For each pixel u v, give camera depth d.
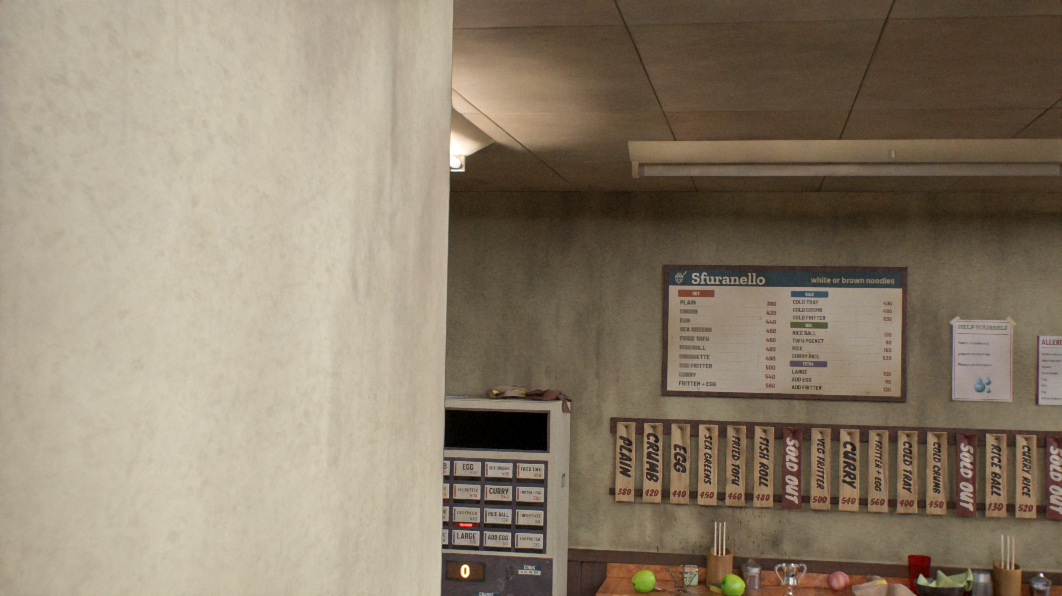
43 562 0.649
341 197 1.099
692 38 2.436
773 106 3.127
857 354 4.858
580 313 5.058
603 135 3.636
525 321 5.094
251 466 0.913
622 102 3.115
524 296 5.098
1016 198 4.789
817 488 4.855
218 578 0.860
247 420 0.905
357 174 1.141
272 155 0.943
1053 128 3.364
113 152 0.712
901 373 4.830
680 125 3.434
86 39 0.682
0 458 0.611
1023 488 4.730
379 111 1.203
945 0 2.130
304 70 1.006
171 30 0.780
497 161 4.229
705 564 4.931
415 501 1.352
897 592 4.524
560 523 4.826
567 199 5.078
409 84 1.303
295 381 0.997
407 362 1.313
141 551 0.752
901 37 2.392
